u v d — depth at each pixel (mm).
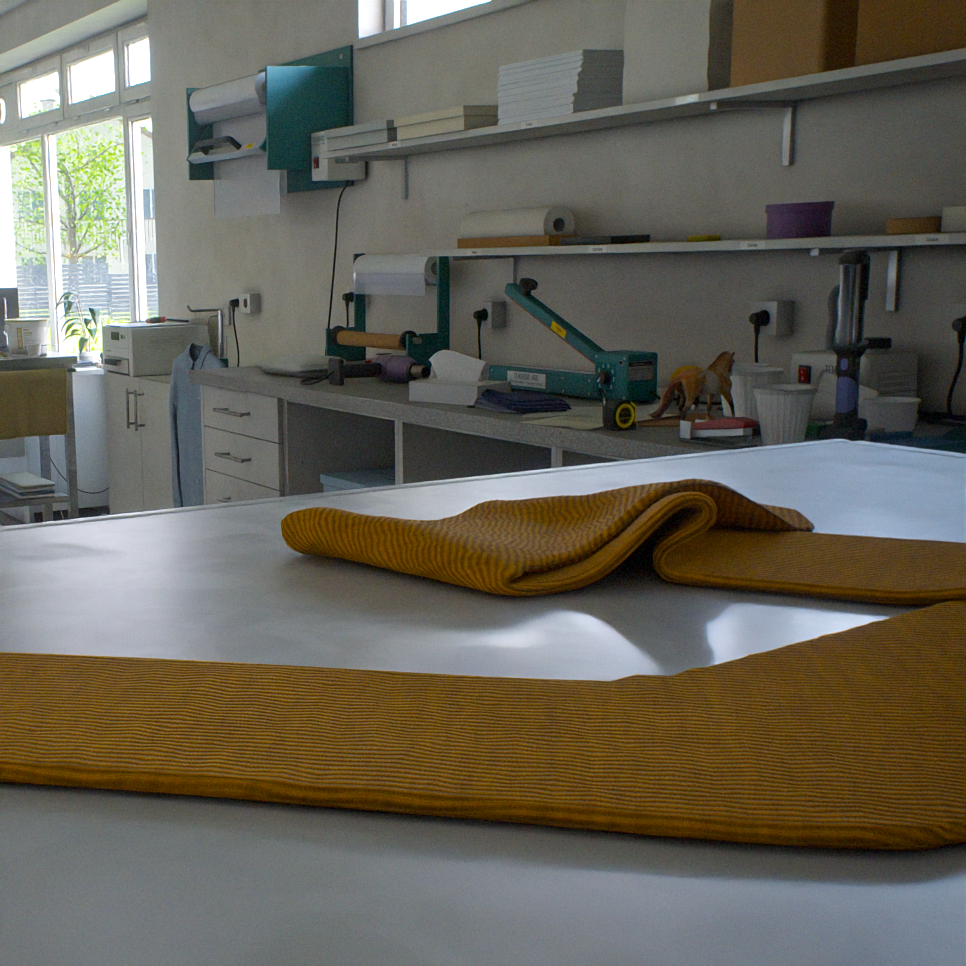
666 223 3816
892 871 244
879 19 2909
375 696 327
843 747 290
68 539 534
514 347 4442
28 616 424
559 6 4132
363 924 228
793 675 336
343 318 5368
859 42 2952
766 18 3230
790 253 3461
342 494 615
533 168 4289
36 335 6765
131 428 6310
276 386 4318
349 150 4713
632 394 3489
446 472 3885
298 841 259
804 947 219
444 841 258
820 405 3047
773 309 3453
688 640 380
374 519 470
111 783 284
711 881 241
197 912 233
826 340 3320
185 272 6643
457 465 3896
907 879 241
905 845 249
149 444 6135
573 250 3747
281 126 5093
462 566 435
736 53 3319
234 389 4586
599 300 4074
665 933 224
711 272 3688
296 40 5513
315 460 4466
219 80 6144
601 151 4018
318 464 4472
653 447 2870
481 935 224
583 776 276
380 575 461
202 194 6399
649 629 391
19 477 6859
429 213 4798
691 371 2967
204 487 4969
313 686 335
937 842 250
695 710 313
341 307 5375
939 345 3132
